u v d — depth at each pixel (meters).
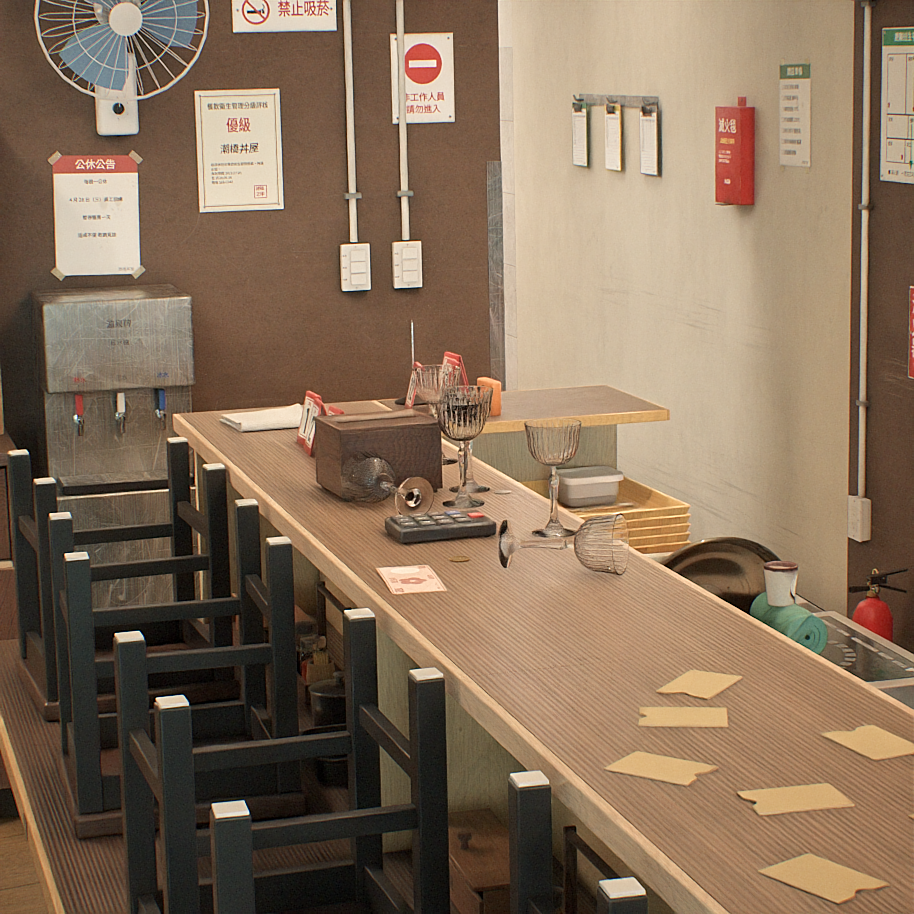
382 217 5.688
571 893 2.593
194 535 5.314
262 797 3.082
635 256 7.756
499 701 2.262
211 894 2.633
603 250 8.064
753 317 6.819
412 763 2.394
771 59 6.556
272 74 5.540
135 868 2.589
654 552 4.018
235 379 5.649
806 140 6.363
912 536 5.922
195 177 5.529
